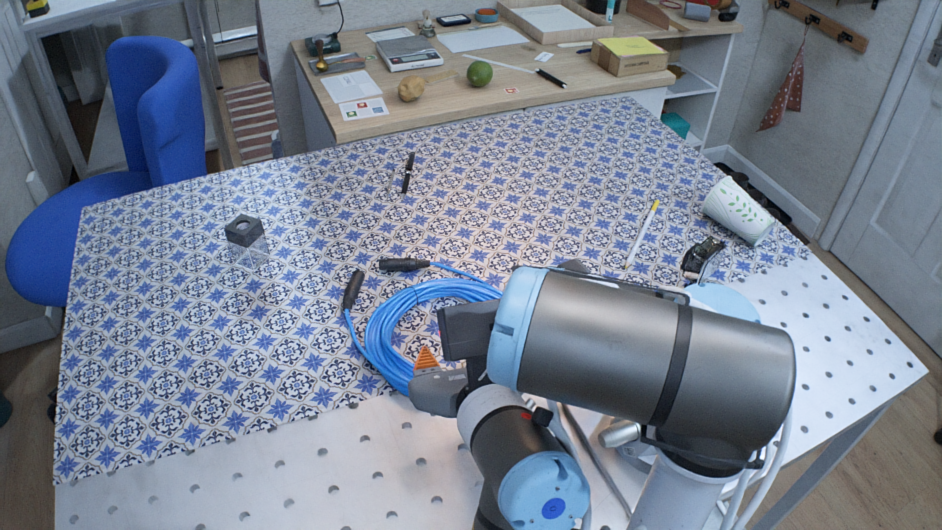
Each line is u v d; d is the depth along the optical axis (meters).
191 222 0.942
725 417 0.301
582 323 0.316
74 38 2.885
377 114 1.283
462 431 0.487
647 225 0.952
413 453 0.656
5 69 1.914
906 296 2.007
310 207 0.975
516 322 0.322
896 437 1.666
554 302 0.324
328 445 0.659
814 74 2.145
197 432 0.660
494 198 1.004
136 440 0.645
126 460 0.625
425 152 1.104
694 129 2.256
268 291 0.832
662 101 1.560
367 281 0.852
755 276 0.884
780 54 2.275
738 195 0.922
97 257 0.875
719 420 0.303
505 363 0.328
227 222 0.943
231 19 3.434
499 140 1.143
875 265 2.121
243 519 0.599
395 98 1.341
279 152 2.188
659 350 0.306
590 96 1.434
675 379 0.304
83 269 0.854
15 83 2.019
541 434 0.425
